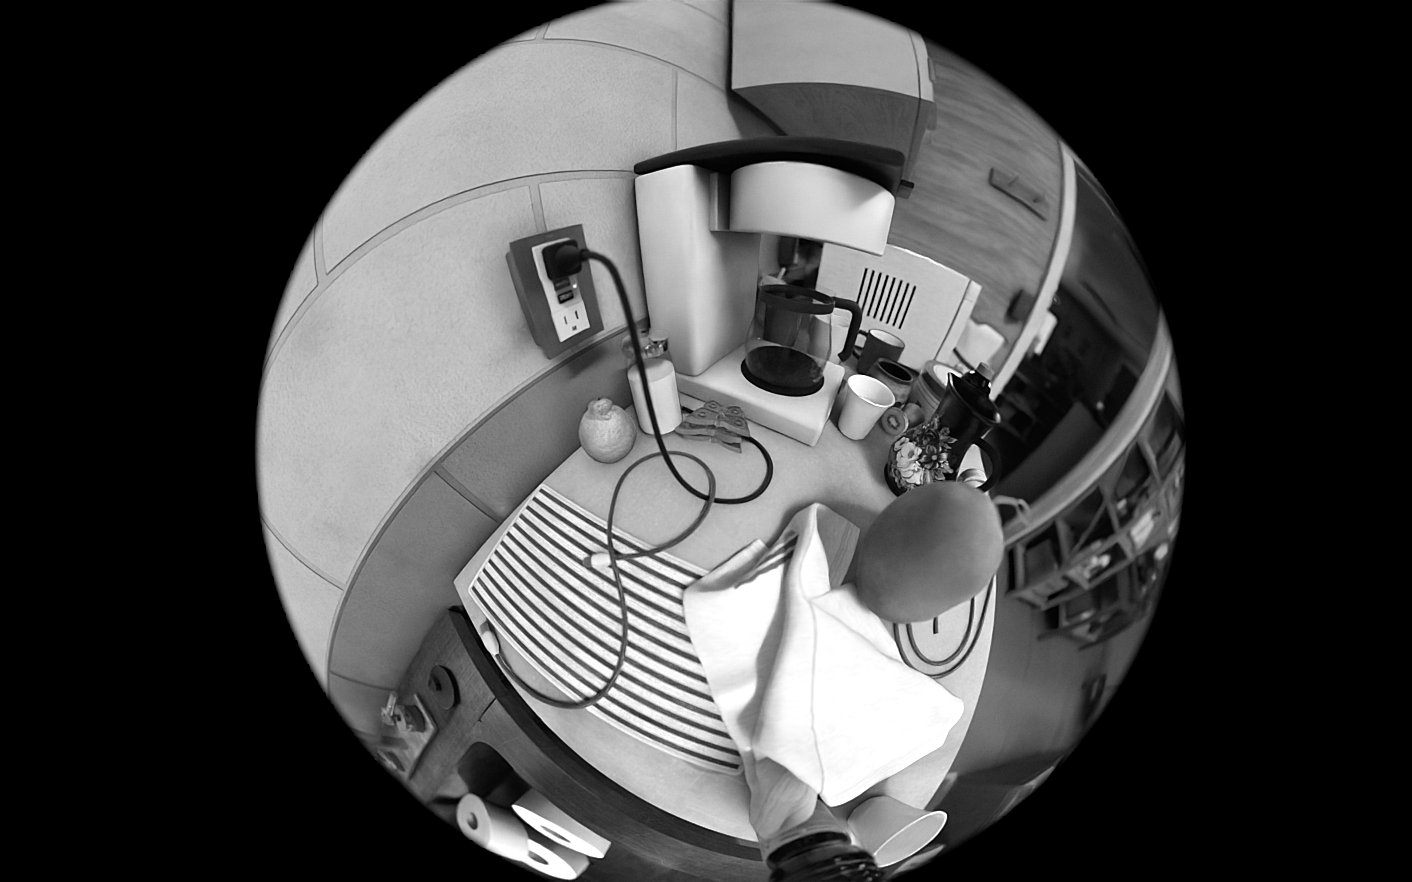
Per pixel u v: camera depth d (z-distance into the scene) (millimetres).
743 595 166
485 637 126
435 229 54
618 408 264
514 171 73
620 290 128
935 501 116
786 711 103
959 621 149
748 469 286
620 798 66
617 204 177
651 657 154
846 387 408
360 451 60
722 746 103
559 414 264
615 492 256
